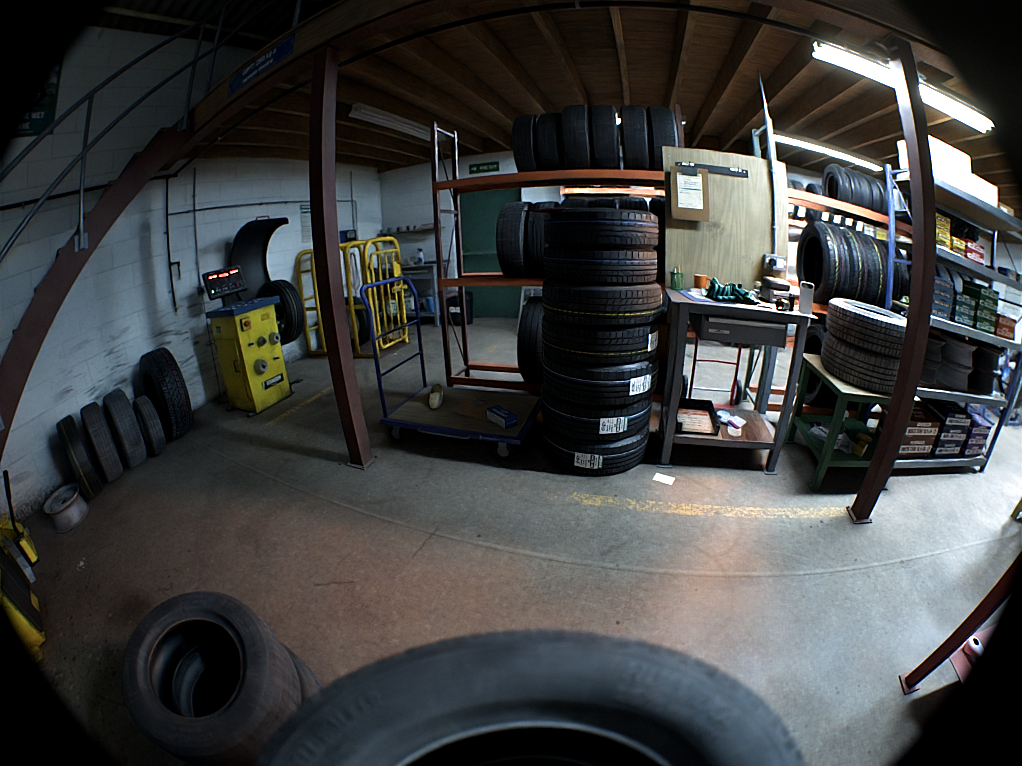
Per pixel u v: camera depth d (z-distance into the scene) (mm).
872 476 1179
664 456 1986
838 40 619
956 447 1149
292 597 1195
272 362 2949
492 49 1747
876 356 1244
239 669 798
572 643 439
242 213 3185
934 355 1168
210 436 2443
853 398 1350
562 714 353
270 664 610
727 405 2626
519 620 1168
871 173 2383
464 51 1983
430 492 1907
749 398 2729
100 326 1799
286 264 3966
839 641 715
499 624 1154
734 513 1552
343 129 3182
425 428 2204
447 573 1392
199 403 2991
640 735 301
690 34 1239
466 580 1357
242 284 2894
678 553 1388
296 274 4150
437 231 2681
